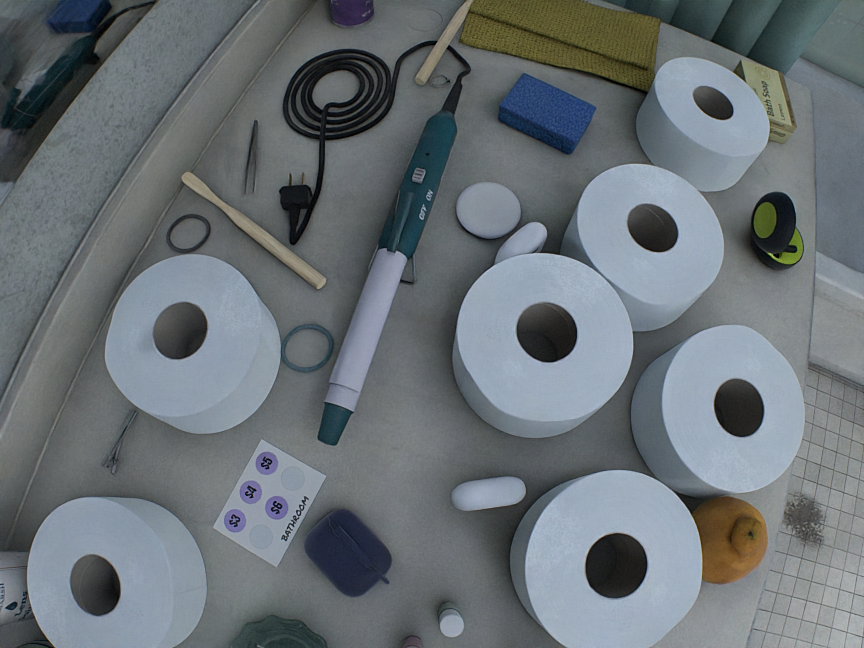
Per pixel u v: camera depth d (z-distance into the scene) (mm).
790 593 1144
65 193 385
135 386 382
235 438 435
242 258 490
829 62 1229
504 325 401
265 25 539
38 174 348
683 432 375
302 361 458
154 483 421
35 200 355
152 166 461
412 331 468
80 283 420
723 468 366
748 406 403
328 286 481
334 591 396
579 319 404
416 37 588
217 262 417
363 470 429
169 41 431
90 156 398
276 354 444
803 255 501
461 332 400
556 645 382
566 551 348
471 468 430
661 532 351
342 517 394
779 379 388
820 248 1401
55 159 360
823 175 1457
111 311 472
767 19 573
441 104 553
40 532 342
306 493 421
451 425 442
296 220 492
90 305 442
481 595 396
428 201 470
